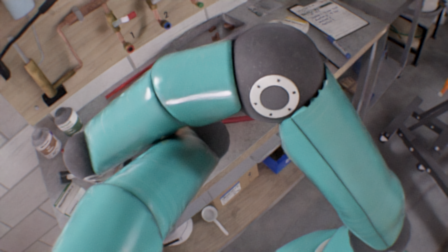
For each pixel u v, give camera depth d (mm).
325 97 225
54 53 746
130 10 831
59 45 743
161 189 221
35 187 1106
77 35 764
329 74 233
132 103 271
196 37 1169
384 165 284
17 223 1129
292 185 1456
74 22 698
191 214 868
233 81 227
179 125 274
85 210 178
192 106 245
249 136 816
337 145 241
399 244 327
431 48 2024
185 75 240
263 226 1508
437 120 1459
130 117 275
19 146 954
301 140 241
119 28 800
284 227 1476
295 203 1547
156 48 1141
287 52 208
